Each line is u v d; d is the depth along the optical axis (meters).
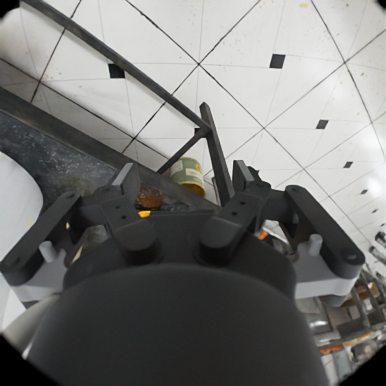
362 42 0.794
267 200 0.119
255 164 1.242
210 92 0.910
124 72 0.814
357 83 0.930
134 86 0.858
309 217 0.094
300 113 1.026
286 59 0.836
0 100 0.244
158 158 1.137
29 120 0.263
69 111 0.898
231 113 0.992
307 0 0.683
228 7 0.691
